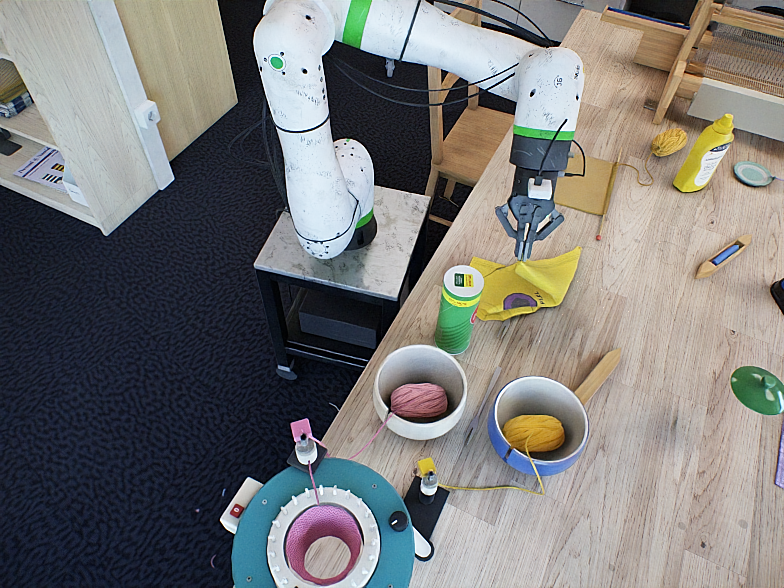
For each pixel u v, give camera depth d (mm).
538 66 924
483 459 946
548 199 953
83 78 1875
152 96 2274
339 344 1701
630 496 917
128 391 1824
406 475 925
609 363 1042
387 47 1034
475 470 934
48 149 2374
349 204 1188
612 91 1622
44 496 1616
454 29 1025
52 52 1744
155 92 2281
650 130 1516
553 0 2933
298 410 1804
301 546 694
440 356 972
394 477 923
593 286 1182
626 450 965
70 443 1713
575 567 850
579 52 1746
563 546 867
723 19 1457
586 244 1254
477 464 941
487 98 2884
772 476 946
